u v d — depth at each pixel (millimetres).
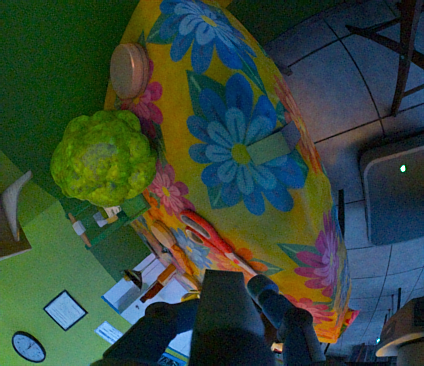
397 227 375
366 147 471
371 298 796
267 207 151
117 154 150
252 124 118
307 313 76
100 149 138
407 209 323
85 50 173
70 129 136
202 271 387
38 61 98
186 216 240
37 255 559
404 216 339
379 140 447
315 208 135
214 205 202
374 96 402
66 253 717
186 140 172
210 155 162
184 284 700
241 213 179
